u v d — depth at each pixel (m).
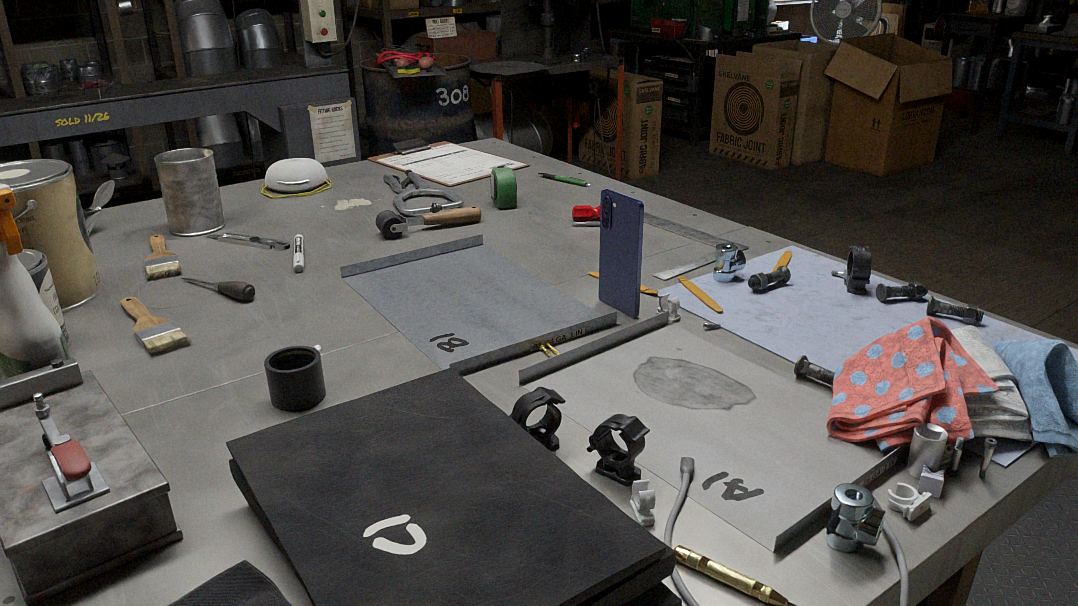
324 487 0.660
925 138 5.308
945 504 0.721
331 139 3.969
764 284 1.137
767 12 6.364
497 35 4.862
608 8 7.394
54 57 4.989
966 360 0.823
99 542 0.644
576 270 1.234
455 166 1.770
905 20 9.103
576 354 0.972
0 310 0.808
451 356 0.989
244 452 0.708
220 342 1.032
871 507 0.652
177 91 3.524
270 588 0.634
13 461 0.694
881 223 4.353
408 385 0.808
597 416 0.864
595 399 0.895
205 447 0.819
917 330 0.820
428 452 0.702
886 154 5.093
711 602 0.622
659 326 1.056
